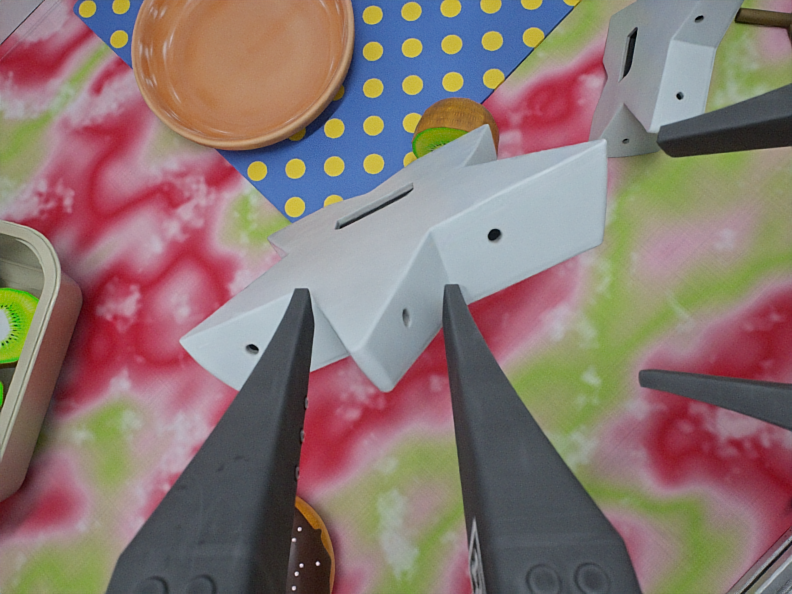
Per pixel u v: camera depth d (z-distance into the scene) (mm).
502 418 96
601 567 74
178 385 372
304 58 377
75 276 392
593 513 81
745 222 340
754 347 330
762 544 316
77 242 395
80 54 415
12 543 373
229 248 380
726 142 118
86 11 414
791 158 341
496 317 351
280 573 92
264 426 96
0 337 354
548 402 341
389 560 340
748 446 323
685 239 343
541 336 346
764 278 334
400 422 350
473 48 372
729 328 333
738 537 318
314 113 353
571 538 77
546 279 350
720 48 355
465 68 371
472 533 92
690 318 337
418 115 371
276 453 93
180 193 390
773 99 106
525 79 369
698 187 346
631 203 350
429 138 329
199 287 379
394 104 374
